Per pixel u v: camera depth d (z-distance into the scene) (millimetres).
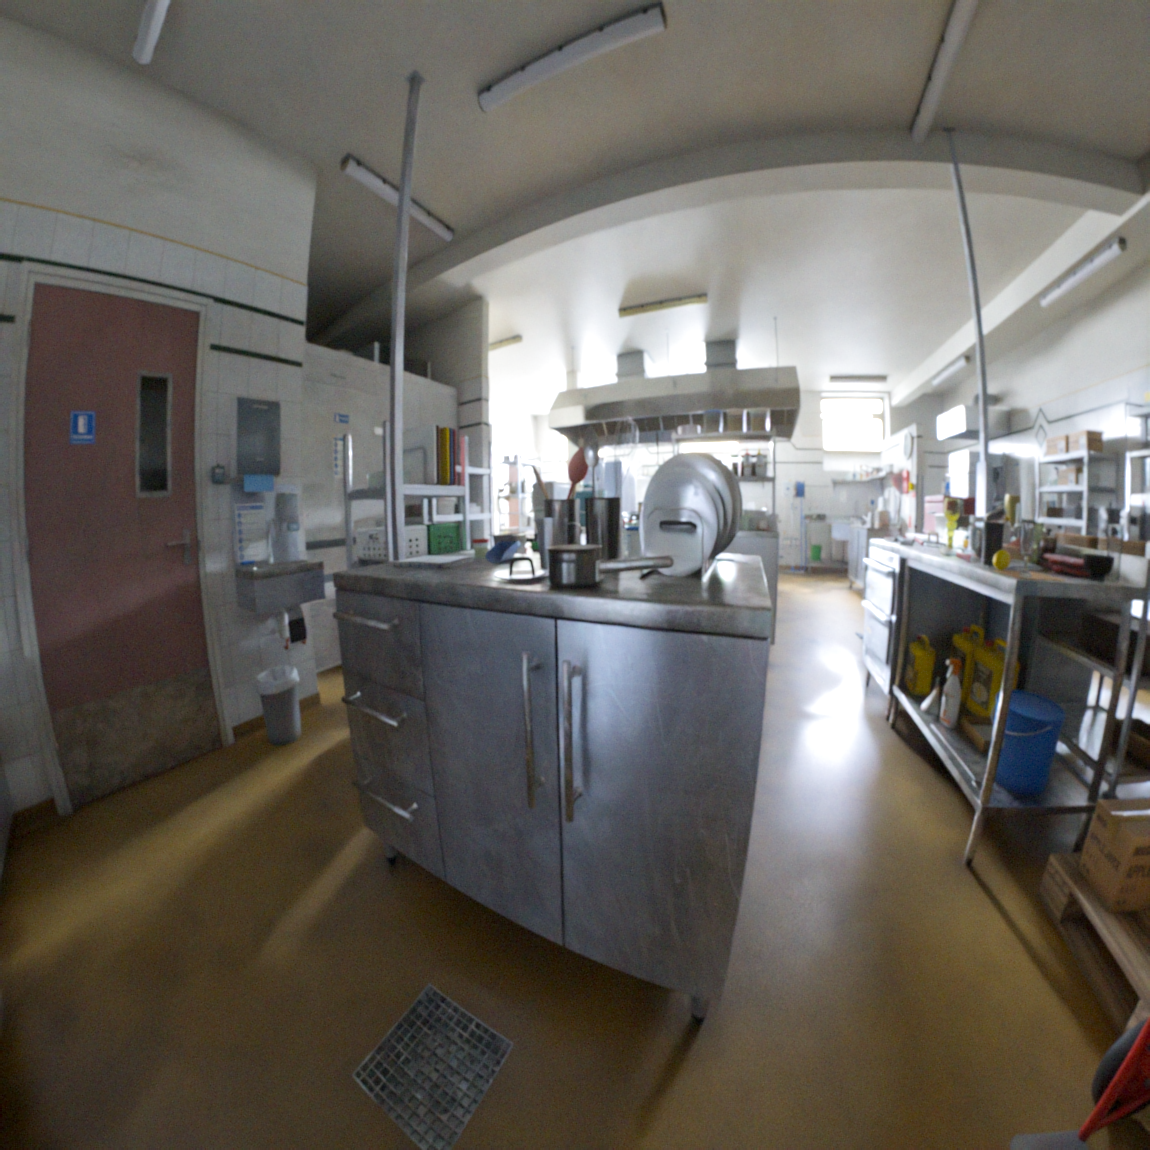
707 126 2083
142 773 1359
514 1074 693
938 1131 379
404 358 4206
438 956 978
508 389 8203
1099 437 2116
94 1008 455
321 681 2897
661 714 713
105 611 1233
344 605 1148
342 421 3169
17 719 797
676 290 4325
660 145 2297
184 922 828
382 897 1151
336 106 1707
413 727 1041
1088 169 987
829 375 6522
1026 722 891
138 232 1168
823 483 7663
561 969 964
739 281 3983
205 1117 413
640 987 901
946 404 6107
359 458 3370
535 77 1714
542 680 825
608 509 1188
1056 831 880
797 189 2226
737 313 4740
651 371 6734
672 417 5977
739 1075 647
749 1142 512
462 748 958
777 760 1861
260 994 731
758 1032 730
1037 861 823
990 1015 519
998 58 911
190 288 1497
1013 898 760
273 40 1177
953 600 1763
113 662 1263
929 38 1043
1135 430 1713
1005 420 4034
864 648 2521
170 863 1011
